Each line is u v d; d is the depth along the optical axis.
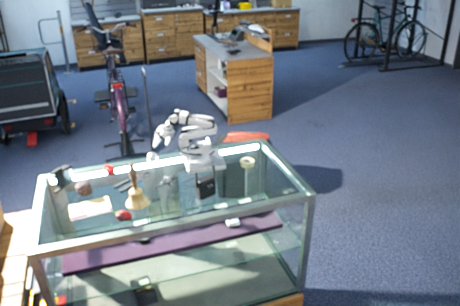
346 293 2.216
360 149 3.797
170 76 5.987
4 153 3.812
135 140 3.972
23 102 3.655
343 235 2.674
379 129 4.205
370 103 4.901
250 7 6.794
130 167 1.288
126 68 6.445
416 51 7.097
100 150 3.842
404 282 2.271
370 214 2.876
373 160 3.600
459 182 3.236
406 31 6.550
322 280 2.312
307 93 5.235
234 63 4.033
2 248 1.438
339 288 2.252
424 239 2.607
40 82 3.651
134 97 5.180
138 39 6.362
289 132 4.155
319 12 7.662
